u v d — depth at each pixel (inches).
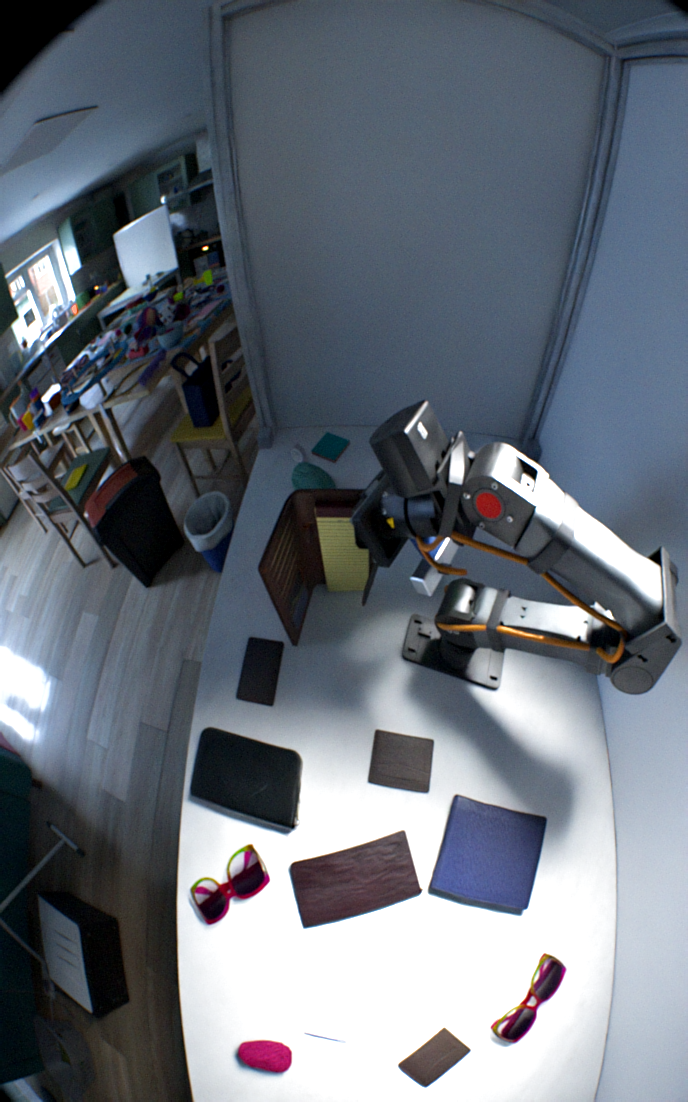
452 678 21.96
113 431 61.36
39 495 40.14
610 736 19.28
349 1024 11.55
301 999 12.19
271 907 14.93
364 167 14.71
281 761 18.26
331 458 30.64
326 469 30.51
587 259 16.96
